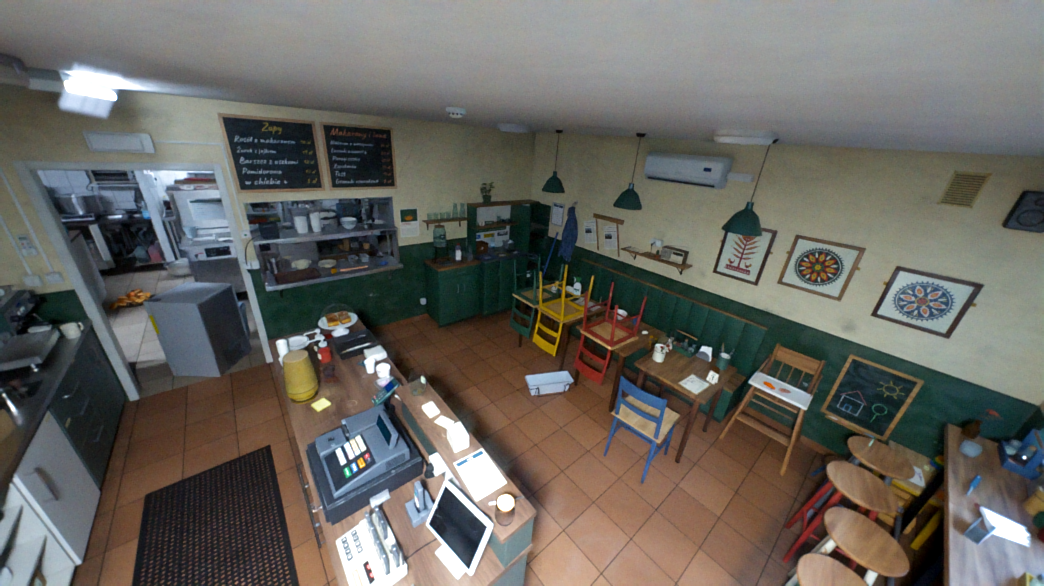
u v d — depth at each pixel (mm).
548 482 2702
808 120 1165
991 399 2347
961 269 2328
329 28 509
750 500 2683
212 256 4637
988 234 2215
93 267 4733
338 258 5990
